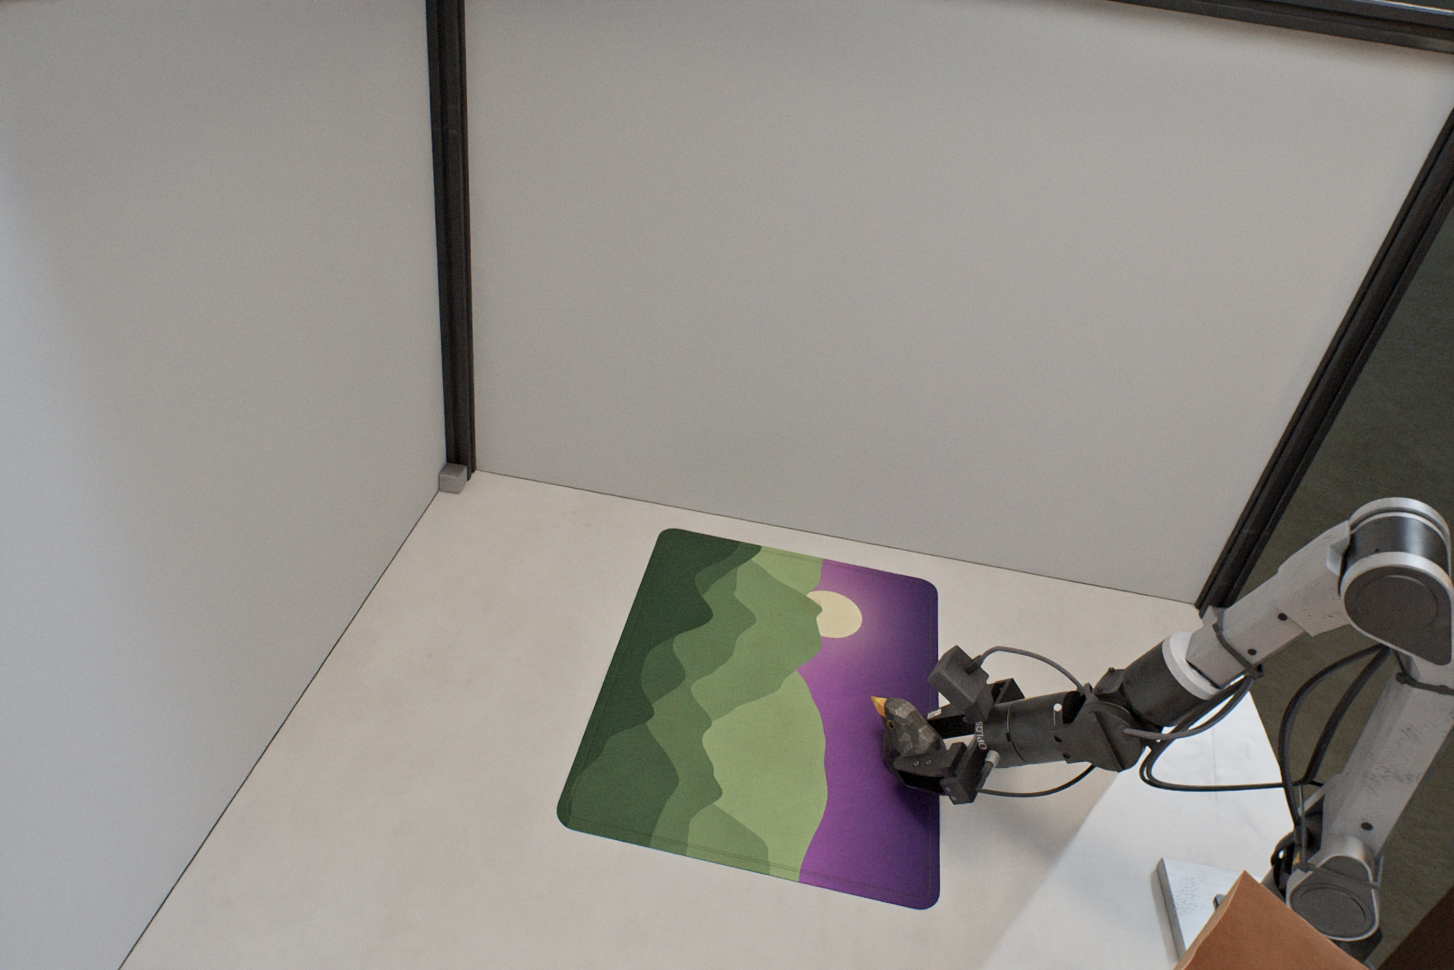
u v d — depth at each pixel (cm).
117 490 66.0
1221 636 74.5
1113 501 122.2
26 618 59.8
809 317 114.7
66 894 68.4
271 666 92.1
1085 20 93.9
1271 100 95.4
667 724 102.0
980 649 117.0
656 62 101.7
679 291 115.3
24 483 57.7
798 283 112.6
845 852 92.2
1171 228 103.3
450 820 90.2
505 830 90.0
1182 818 100.3
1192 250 104.2
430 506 126.4
